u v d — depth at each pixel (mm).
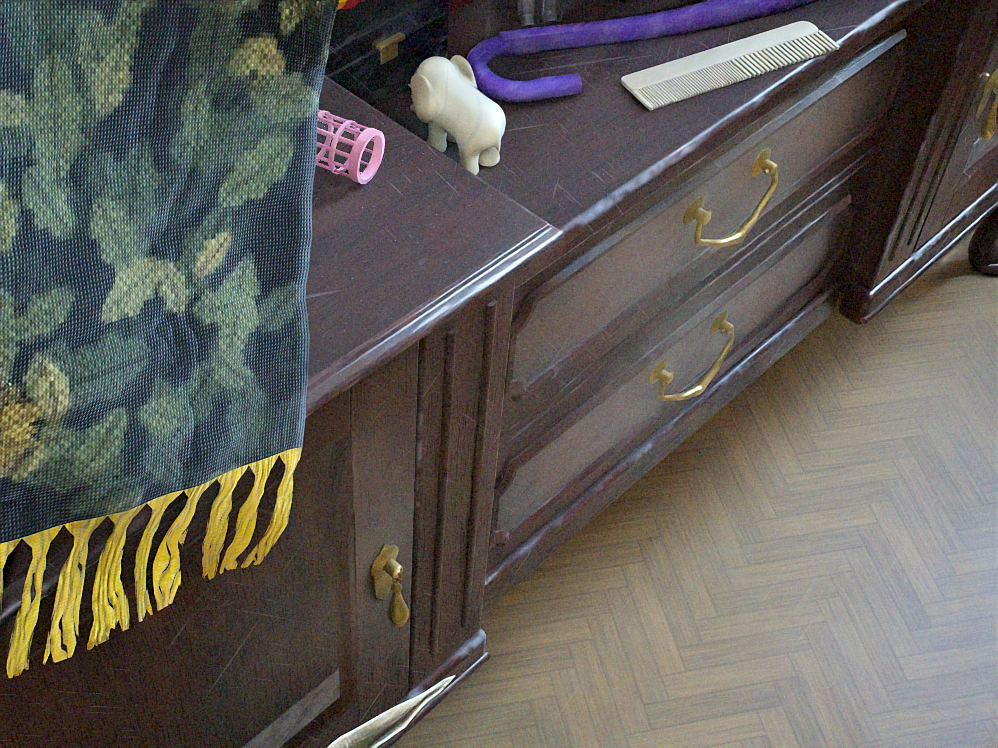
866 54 986
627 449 1074
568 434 965
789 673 1244
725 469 1401
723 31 910
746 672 1242
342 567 761
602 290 873
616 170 805
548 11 892
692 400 1129
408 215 680
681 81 865
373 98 822
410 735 1179
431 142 799
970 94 1125
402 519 774
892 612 1296
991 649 1275
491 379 760
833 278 1226
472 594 918
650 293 930
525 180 793
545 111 839
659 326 981
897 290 1275
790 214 1053
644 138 827
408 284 646
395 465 731
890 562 1335
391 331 627
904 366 1517
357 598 787
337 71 784
